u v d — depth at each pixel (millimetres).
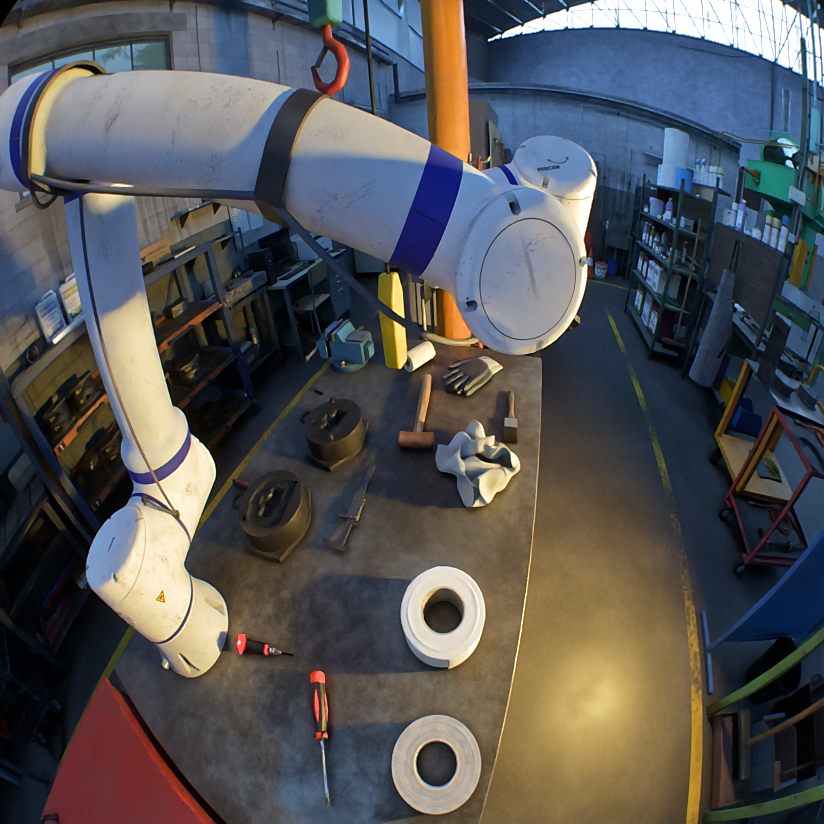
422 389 1020
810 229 1705
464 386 1002
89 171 113
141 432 394
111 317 288
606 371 2694
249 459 2220
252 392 2547
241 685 449
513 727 982
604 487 1781
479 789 331
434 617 551
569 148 261
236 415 2399
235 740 373
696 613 1091
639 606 1223
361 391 1093
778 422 989
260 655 496
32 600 894
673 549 1383
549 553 1535
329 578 620
